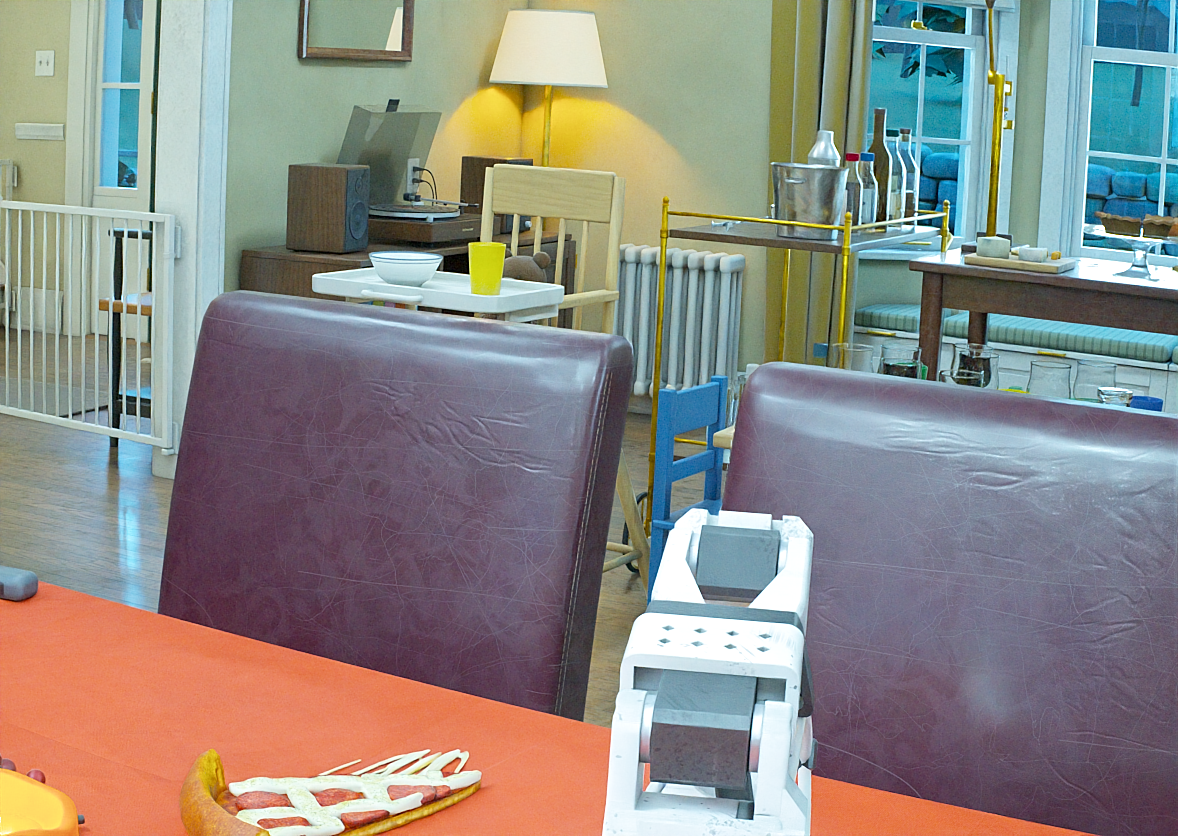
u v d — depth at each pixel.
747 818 0.537
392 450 1.457
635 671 0.546
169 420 5.141
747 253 6.343
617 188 3.853
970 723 1.190
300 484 1.494
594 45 6.201
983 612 1.194
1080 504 1.175
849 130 5.818
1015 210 6.461
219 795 1.028
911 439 1.237
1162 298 4.063
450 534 1.424
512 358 1.424
